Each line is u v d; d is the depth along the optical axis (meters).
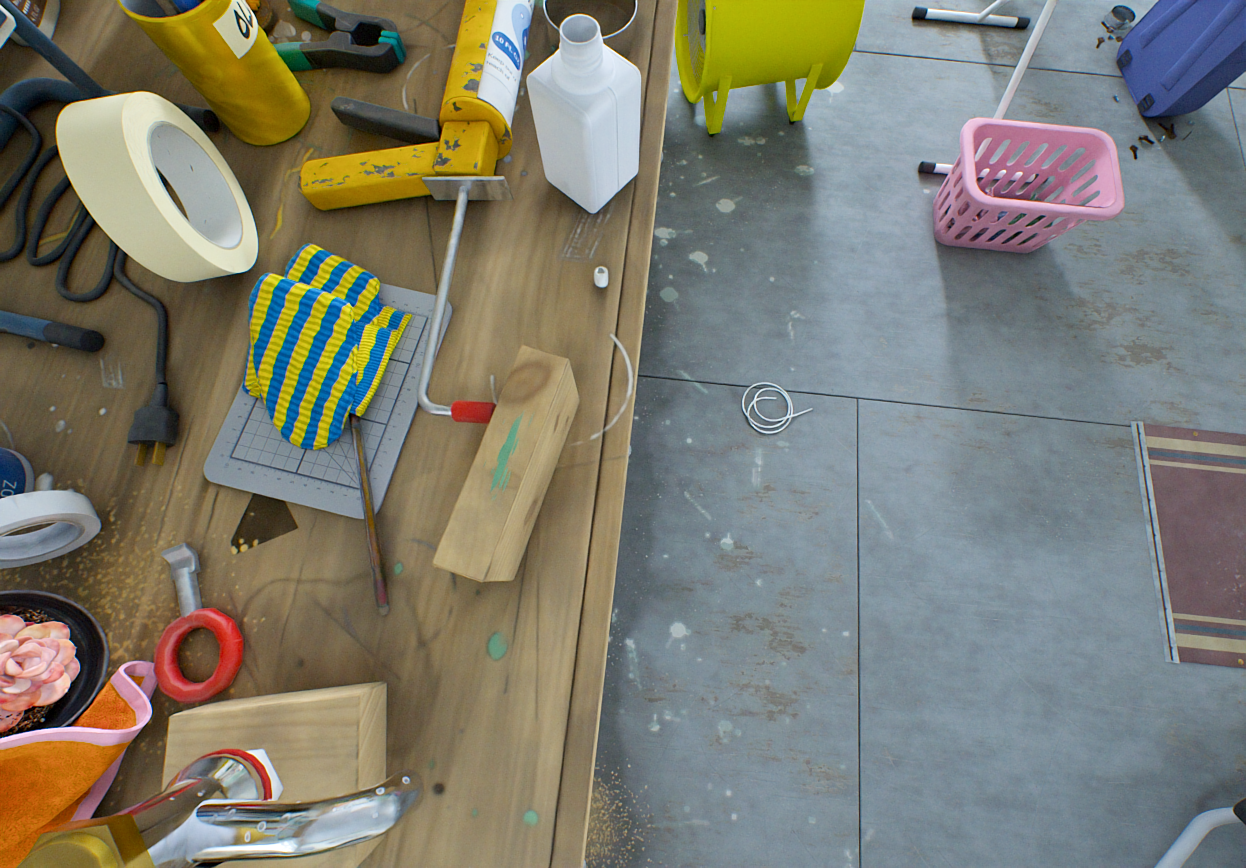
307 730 0.287
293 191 0.417
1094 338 1.398
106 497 0.353
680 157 1.523
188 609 0.325
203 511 0.352
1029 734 1.150
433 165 0.381
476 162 0.375
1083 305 1.423
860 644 1.191
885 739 1.142
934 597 1.220
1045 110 1.591
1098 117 1.588
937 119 1.575
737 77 1.359
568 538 0.352
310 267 0.379
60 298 0.390
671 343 1.373
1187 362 1.385
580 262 0.405
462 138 0.382
